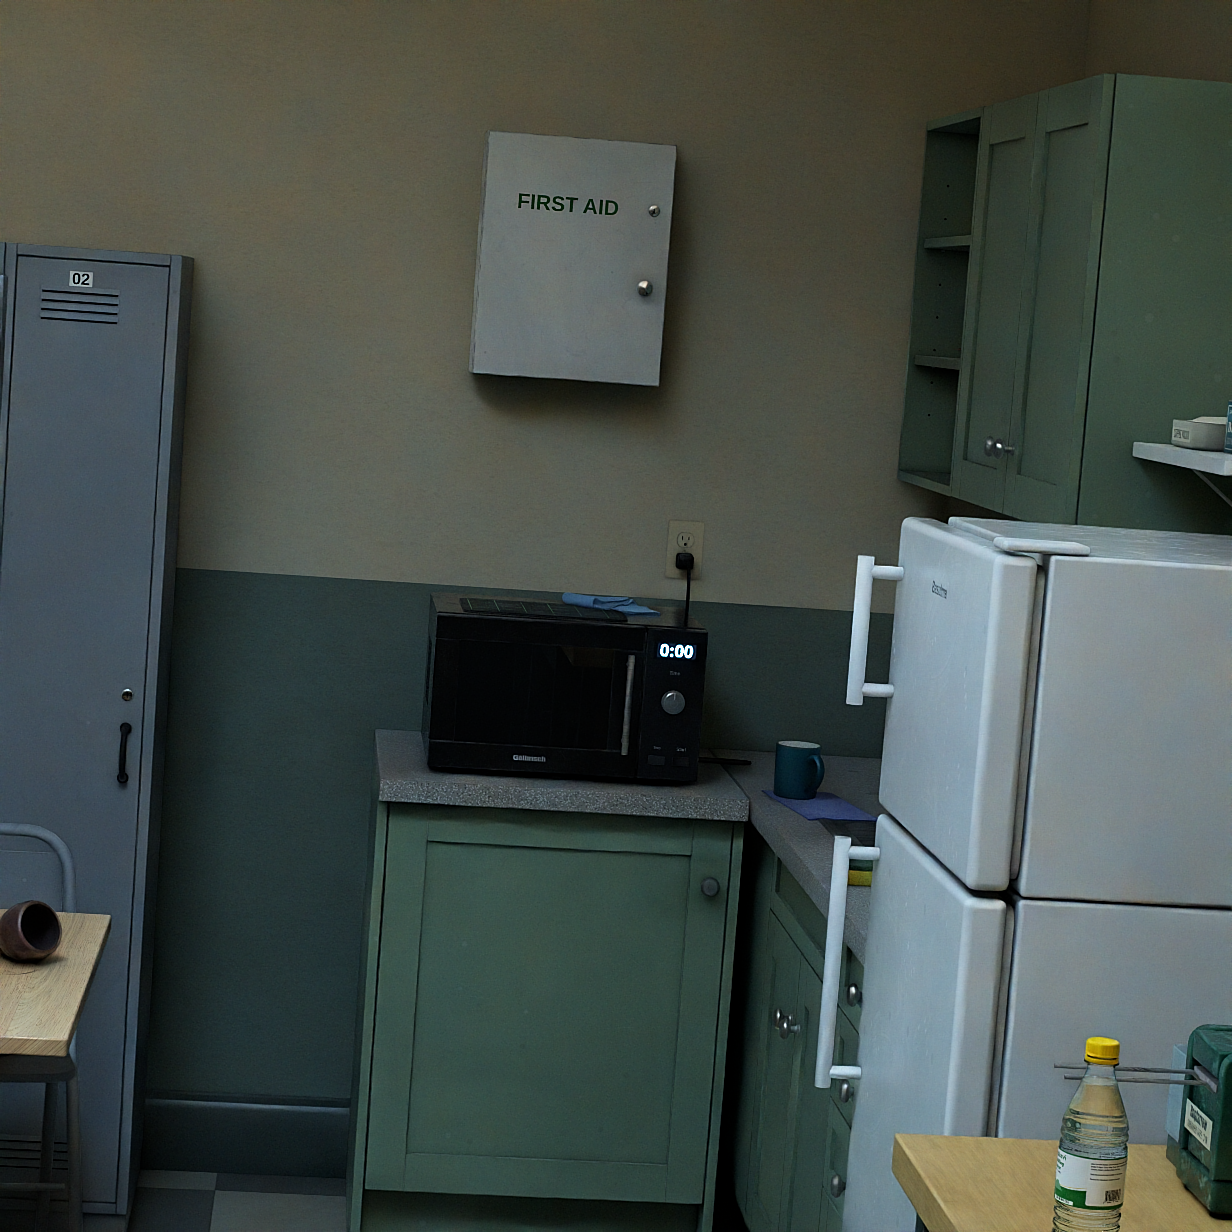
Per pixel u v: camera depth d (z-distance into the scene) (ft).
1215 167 14.732
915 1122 11.901
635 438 19.156
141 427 17.328
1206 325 14.816
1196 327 14.812
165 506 17.391
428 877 17.440
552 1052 17.625
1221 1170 9.731
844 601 19.401
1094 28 18.995
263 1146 19.376
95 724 17.493
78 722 17.482
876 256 19.173
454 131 18.833
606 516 19.193
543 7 18.800
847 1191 13.229
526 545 19.165
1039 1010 11.335
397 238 18.874
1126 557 11.283
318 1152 19.415
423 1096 17.581
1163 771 11.278
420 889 17.416
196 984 19.277
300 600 19.068
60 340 17.230
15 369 17.224
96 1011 17.680
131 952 17.661
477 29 18.777
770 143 19.029
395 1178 17.593
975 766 11.246
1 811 17.497
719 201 19.039
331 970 19.350
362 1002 17.936
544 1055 17.622
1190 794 11.298
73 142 18.619
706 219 19.044
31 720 17.455
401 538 19.085
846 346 19.219
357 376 18.945
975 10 19.059
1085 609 11.180
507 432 19.074
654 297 18.569
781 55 18.974
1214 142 14.718
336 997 19.373
